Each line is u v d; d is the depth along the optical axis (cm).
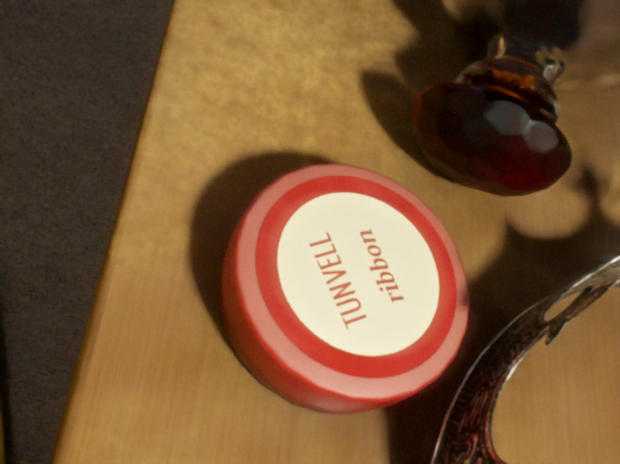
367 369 15.2
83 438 14.6
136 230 17.1
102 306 16.0
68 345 85.9
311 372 14.8
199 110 19.3
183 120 19.0
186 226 17.6
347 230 16.6
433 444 17.4
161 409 15.4
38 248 89.8
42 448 79.9
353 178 17.4
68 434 14.6
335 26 22.7
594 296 13.9
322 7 22.9
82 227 93.2
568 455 18.7
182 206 17.8
